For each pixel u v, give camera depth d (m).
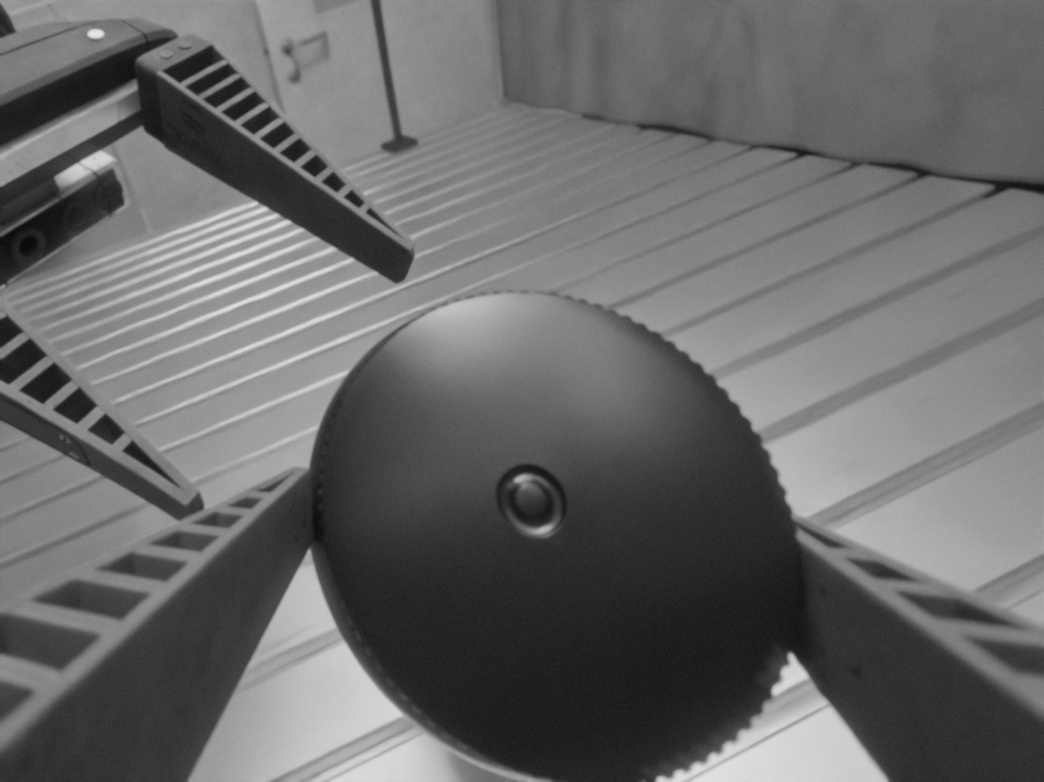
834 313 0.421
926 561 0.270
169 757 0.062
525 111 1.089
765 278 0.476
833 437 0.337
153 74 0.190
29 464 0.551
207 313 0.725
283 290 0.719
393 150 1.090
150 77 0.192
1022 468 0.293
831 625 0.067
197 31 1.879
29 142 0.176
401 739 0.279
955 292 0.405
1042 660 0.050
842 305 0.425
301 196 0.175
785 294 0.453
